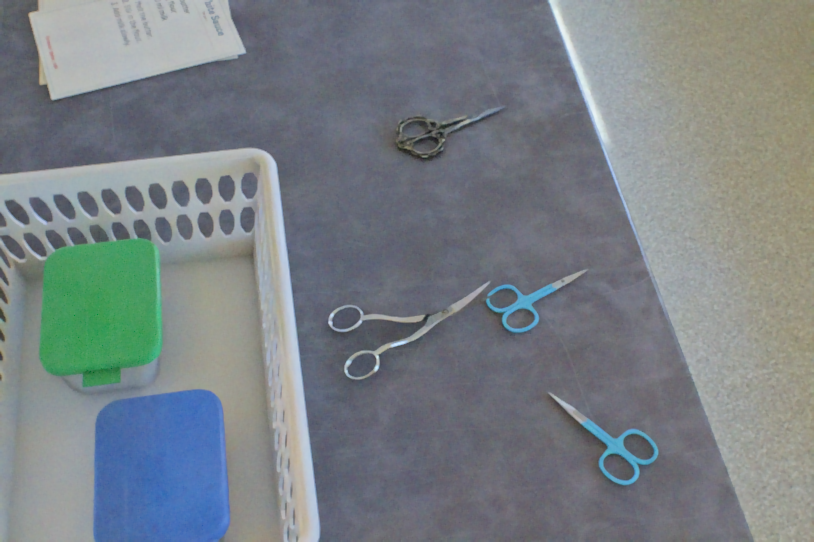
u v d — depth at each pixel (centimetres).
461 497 84.6
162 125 109.2
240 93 112.2
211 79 113.4
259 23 119.1
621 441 87.4
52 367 83.9
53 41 116.4
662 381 91.3
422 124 109.8
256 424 88.0
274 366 83.7
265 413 88.6
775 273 224.5
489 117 110.5
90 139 107.9
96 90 112.2
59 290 88.4
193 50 115.8
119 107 110.7
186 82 113.1
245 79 113.5
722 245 228.9
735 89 258.5
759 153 245.6
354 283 97.3
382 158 106.8
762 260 226.6
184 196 103.4
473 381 91.1
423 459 86.6
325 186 104.4
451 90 112.9
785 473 196.3
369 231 101.0
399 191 104.1
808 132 250.0
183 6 120.3
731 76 261.3
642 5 277.4
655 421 89.0
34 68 114.1
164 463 78.9
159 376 90.7
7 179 89.3
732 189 238.8
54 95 111.3
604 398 90.2
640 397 90.4
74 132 108.4
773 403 205.3
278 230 86.3
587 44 267.8
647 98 256.2
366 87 113.0
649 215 233.8
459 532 82.8
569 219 102.2
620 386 91.0
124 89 112.4
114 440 80.0
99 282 88.9
